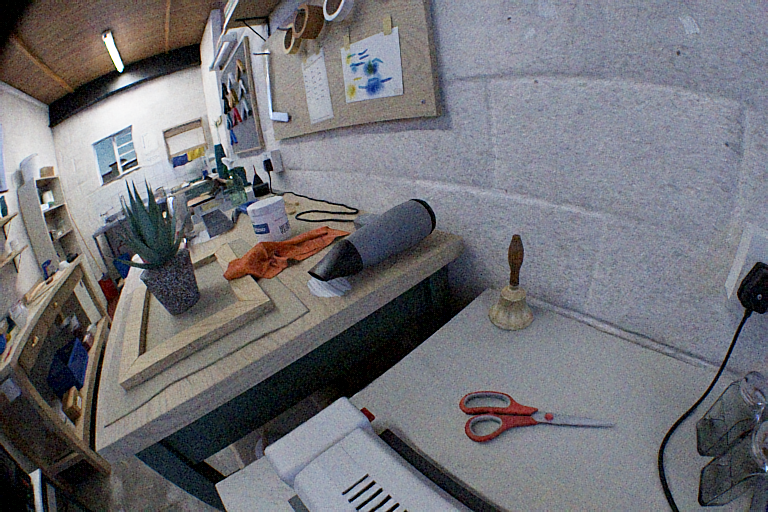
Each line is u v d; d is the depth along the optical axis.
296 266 0.542
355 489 0.199
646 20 0.189
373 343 0.548
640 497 0.171
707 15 0.115
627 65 0.246
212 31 1.851
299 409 0.716
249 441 0.606
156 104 2.426
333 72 0.630
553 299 0.495
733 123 0.166
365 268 0.486
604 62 0.266
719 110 0.175
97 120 1.801
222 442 0.345
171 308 0.407
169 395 0.257
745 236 0.191
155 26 1.395
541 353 0.408
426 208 0.544
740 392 0.144
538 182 0.429
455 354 0.436
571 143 0.359
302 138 0.931
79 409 0.658
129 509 0.463
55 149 1.361
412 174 0.630
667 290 0.323
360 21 0.490
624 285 0.379
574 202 0.397
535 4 0.281
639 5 0.182
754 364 0.204
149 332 0.372
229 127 1.618
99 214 2.213
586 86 0.303
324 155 0.868
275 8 0.722
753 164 0.162
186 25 1.756
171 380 0.277
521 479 0.243
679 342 0.324
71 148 1.593
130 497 0.528
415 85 0.484
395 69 0.496
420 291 0.608
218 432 0.338
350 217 0.760
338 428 0.261
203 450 0.318
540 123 0.380
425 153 0.574
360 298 0.428
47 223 1.206
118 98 1.940
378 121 0.599
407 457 0.263
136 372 0.262
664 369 0.314
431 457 0.288
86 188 1.964
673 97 0.220
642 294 0.360
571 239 0.424
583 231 0.403
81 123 1.603
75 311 1.374
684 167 0.248
